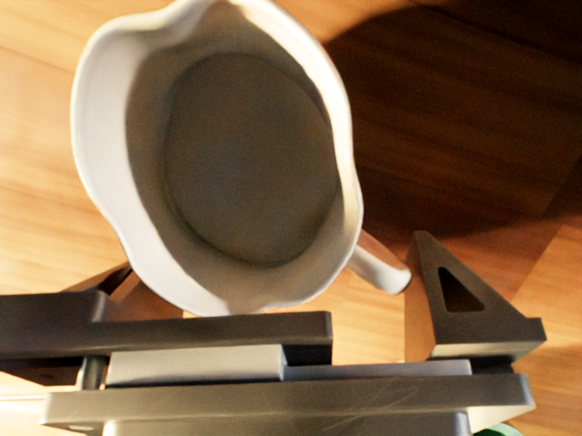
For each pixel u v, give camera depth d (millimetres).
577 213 175
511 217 175
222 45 87
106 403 70
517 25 134
